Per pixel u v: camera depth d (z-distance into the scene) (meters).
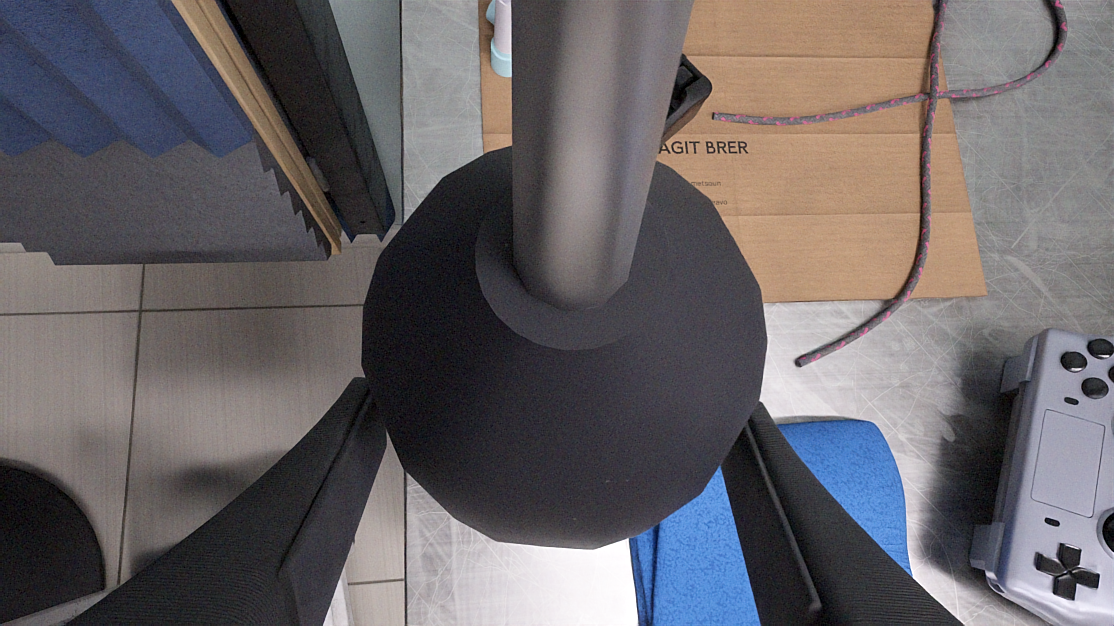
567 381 0.055
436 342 0.061
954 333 0.404
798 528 0.079
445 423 0.064
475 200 0.061
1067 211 0.430
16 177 0.564
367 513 1.097
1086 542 0.335
